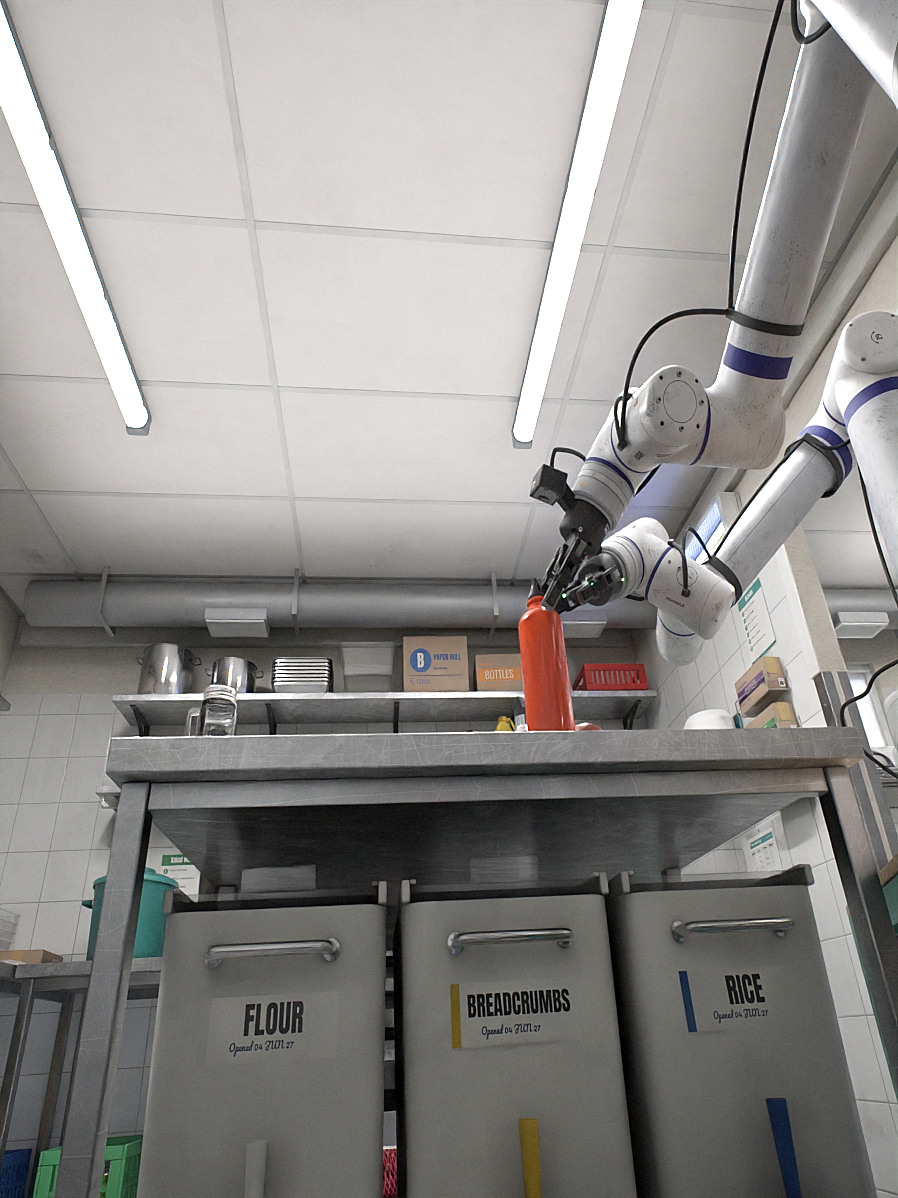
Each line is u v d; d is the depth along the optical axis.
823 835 2.368
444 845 1.220
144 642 3.764
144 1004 3.080
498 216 2.121
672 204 2.122
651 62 1.808
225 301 2.305
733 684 2.972
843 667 2.401
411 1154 0.791
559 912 0.906
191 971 0.832
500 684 3.642
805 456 1.444
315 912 0.874
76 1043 2.935
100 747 3.542
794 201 0.885
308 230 2.120
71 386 2.553
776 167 0.898
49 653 3.727
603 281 2.320
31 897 3.214
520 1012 0.851
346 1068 0.808
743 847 2.883
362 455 2.934
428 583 3.767
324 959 0.853
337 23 1.702
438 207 2.088
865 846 0.923
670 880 1.487
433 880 1.467
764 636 2.727
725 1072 0.850
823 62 0.825
